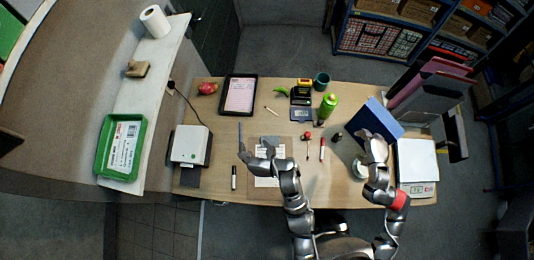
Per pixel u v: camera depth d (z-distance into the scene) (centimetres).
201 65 125.3
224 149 99.9
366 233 151.3
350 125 91.5
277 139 97.0
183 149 86.7
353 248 55.2
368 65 200.1
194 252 156.3
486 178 148.0
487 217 133.8
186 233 161.9
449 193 151.3
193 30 102.9
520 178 112.6
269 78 110.2
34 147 26.1
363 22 156.2
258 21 222.1
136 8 56.4
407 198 51.4
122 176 47.1
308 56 207.5
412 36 155.5
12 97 18.9
